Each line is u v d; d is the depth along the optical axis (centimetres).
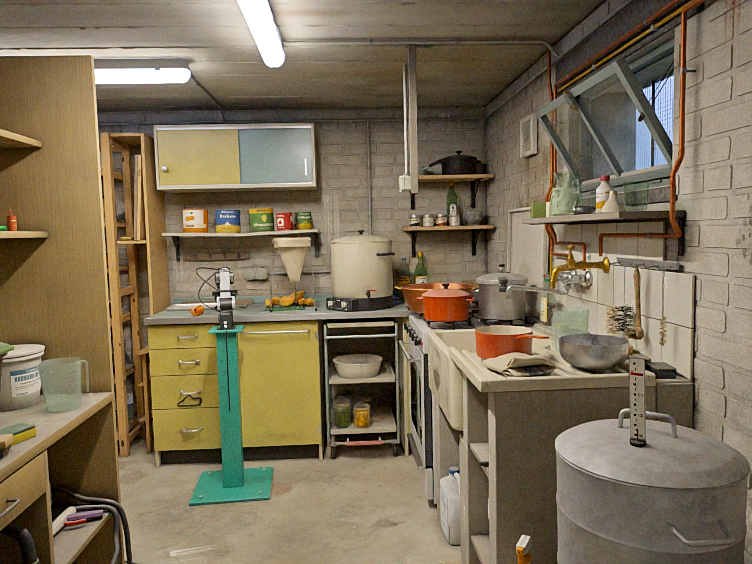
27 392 187.7
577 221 206.8
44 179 198.1
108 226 348.7
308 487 310.7
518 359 168.4
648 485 109.6
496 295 279.5
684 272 170.3
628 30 197.0
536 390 164.0
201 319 332.1
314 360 341.0
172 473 333.6
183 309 362.9
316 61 281.5
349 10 217.8
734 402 149.5
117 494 208.0
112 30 233.2
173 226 388.4
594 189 246.4
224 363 304.0
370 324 340.4
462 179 380.0
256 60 277.6
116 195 384.5
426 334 275.1
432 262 399.5
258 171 358.1
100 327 203.0
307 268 394.9
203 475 326.2
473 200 396.5
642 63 198.4
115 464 207.1
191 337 331.9
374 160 391.6
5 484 139.6
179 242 389.1
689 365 166.5
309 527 268.2
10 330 201.5
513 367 170.9
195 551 250.1
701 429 163.7
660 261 178.7
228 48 259.3
